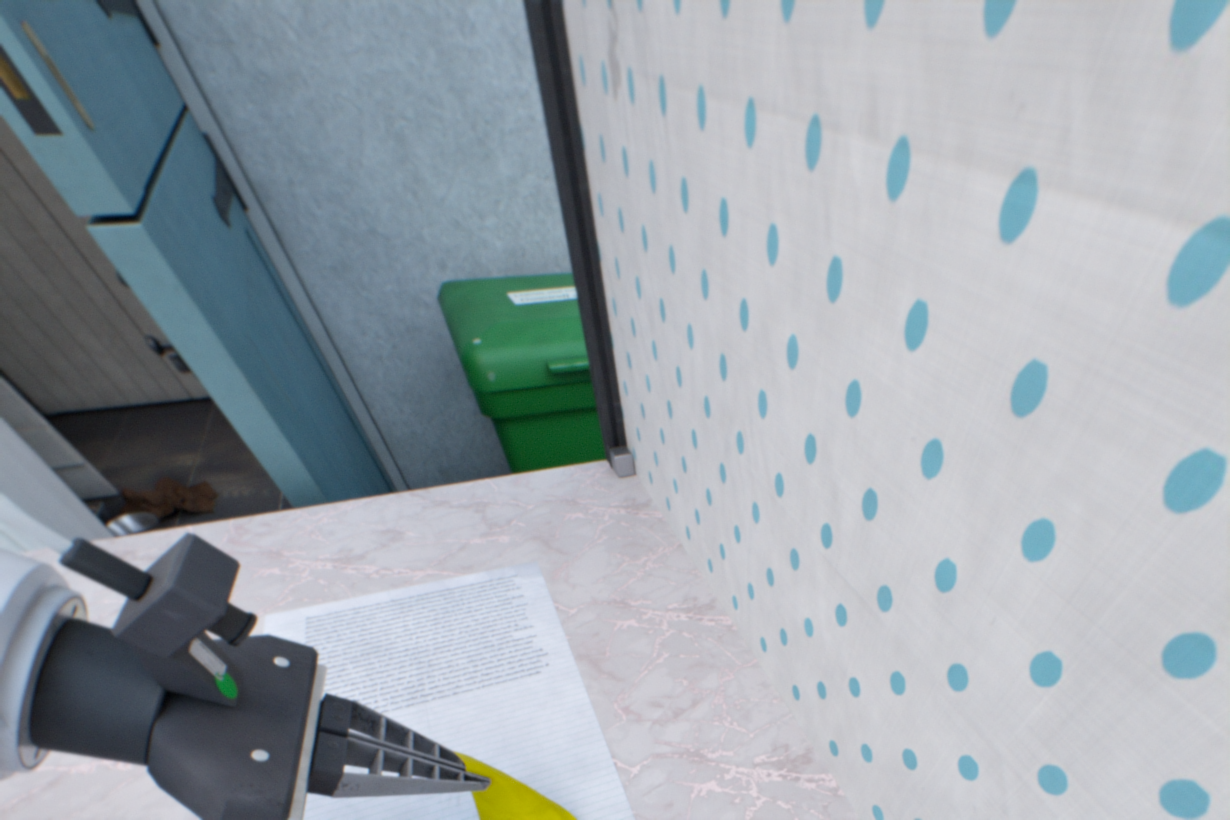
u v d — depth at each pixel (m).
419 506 0.635
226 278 0.641
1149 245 0.131
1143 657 0.167
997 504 0.197
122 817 0.386
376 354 1.183
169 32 0.809
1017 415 0.178
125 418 2.515
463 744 0.434
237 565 0.191
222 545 0.577
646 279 0.438
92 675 0.187
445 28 0.888
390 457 1.350
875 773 0.359
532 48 0.427
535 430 0.988
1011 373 0.175
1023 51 0.142
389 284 1.104
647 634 0.519
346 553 0.577
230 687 0.216
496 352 0.864
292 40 0.847
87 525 1.628
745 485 0.396
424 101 0.939
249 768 0.213
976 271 0.174
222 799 0.206
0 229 2.055
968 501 0.209
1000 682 0.226
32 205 2.039
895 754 0.326
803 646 0.397
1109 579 0.168
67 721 0.186
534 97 0.980
